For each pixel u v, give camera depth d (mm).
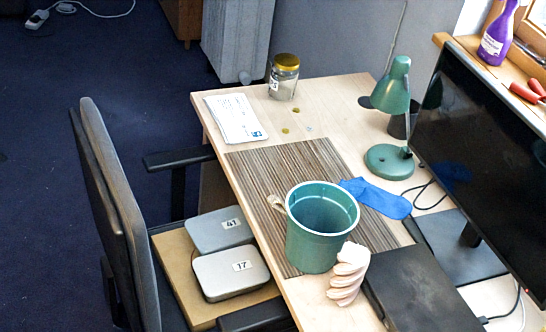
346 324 1295
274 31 3020
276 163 1639
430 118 1484
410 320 1274
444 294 1337
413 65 1996
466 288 1413
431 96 1466
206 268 1570
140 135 2782
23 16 3362
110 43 3302
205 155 1735
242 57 2972
